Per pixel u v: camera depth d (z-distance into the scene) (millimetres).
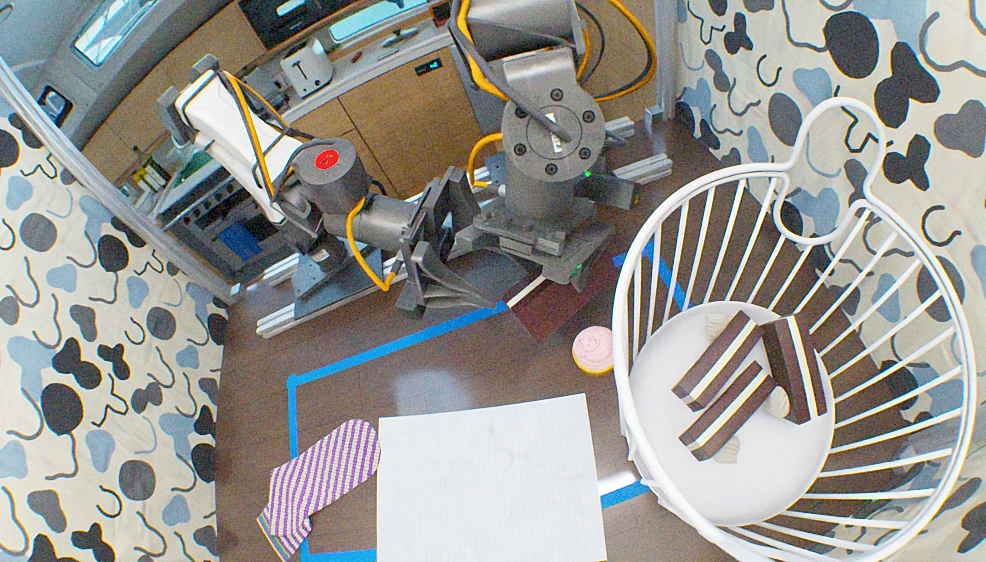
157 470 400
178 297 593
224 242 1476
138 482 352
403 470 456
